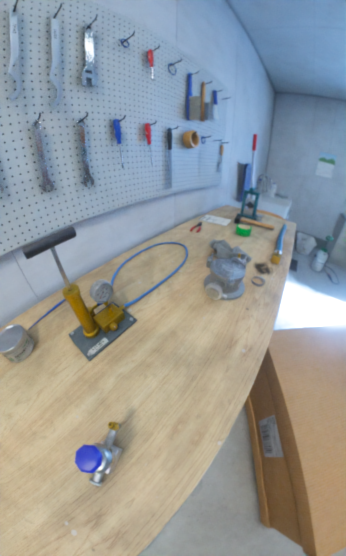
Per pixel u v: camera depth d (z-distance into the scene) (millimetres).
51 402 292
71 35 216
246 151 1778
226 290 590
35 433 226
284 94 1902
